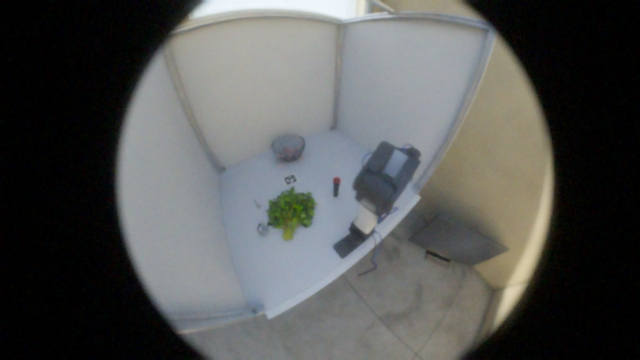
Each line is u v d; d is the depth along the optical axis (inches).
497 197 27.37
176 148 12.78
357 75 30.49
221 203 24.73
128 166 4.03
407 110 25.01
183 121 16.07
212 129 24.29
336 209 26.11
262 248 19.79
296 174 32.01
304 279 17.25
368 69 27.08
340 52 29.74
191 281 7.05
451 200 43.91
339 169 33.92
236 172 31.48
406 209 26.73
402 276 42.15
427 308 32.24
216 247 15.04
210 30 11.21
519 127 16.19
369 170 10.49
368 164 10.39
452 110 17.51
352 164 35.51
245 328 25.67
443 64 14.61
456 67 13.20
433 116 21.04
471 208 37.04
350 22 21.85
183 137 15.48
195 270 8.44
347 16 29.31
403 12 12.74
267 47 20.54
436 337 23.50
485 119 24.23
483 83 20.11
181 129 15.05
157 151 8.34
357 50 26.10
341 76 34.88
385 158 10.02
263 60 22.14
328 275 18.01
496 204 28.04
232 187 28.02
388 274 43.07
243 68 20.75
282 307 14.08
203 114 20.90
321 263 19.14
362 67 28.00
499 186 26.13
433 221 36.71
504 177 24.06
